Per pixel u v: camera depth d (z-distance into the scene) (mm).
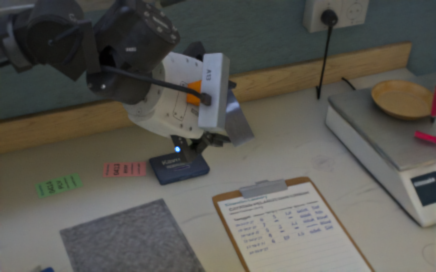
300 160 1259
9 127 1202
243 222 1098
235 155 1264
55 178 1179
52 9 565
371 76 1554
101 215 1103
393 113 1212
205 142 742
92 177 1188
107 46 615
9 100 1185
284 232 1082
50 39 566
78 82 1225
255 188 1166
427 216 1093
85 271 991
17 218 1088
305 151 1285
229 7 1267
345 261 1032
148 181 1185
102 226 1075
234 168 1229
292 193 1168
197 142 739
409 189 1110
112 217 1095
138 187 1169
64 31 562
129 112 667
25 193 1142
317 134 1337
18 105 1200
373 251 1059
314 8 1312
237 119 759
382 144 1162
